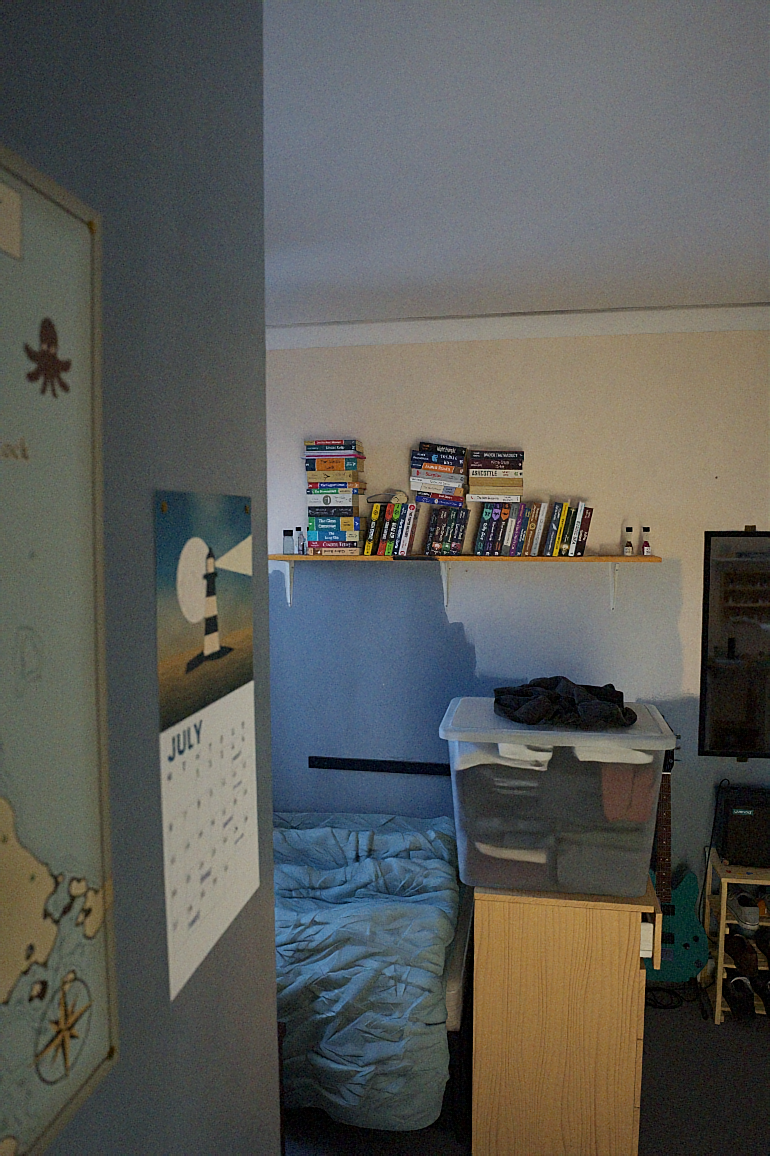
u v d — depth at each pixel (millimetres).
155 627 600
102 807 524
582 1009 1988
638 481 2901
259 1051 838
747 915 2643
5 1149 420
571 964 1985
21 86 429
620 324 2858
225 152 721
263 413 837
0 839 421
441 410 3016
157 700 604
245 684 790
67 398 479
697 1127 2240
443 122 1473
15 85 424
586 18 1153
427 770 3113
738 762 2909
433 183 1749
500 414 2976
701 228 2013
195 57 652
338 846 2826
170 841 625
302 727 3218
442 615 3075
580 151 1590
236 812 767
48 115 454
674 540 2893
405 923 2259
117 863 545
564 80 1325
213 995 714
